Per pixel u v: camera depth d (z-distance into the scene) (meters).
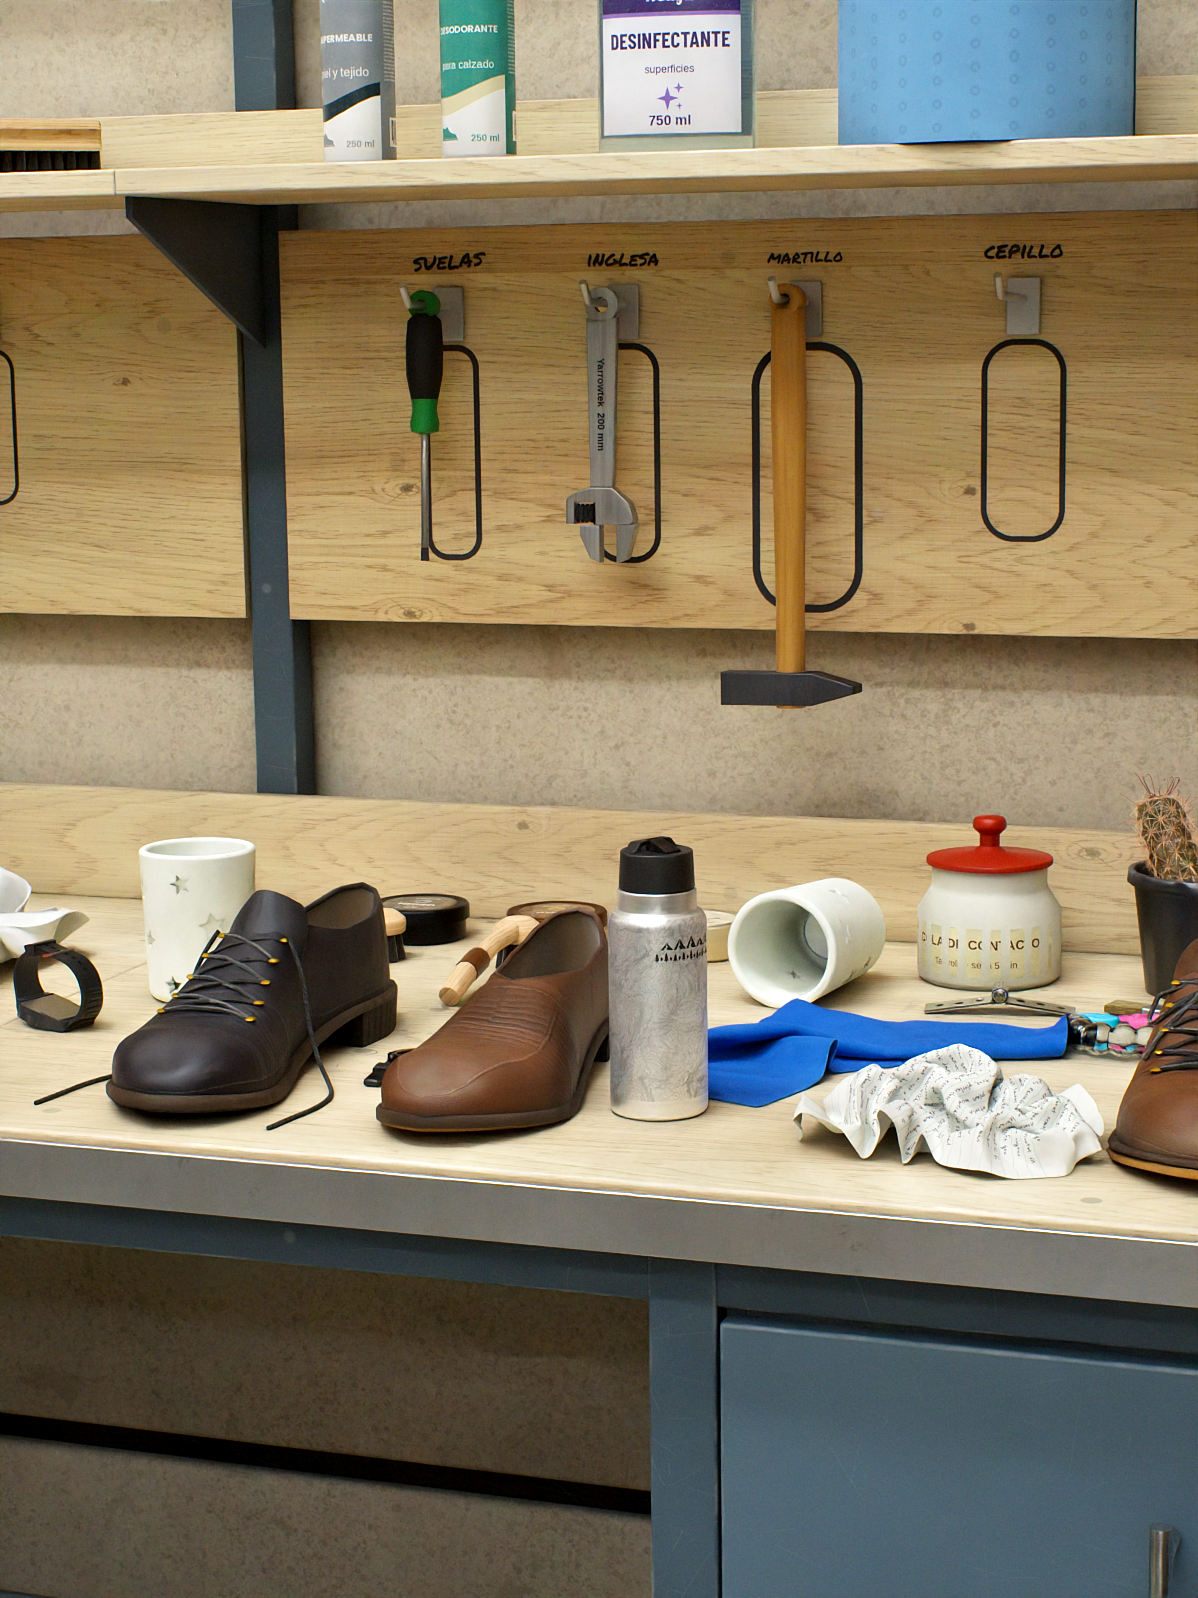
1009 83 1.893
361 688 2.406
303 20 2.336
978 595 2.178
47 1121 1.763
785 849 2.250
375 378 2.308
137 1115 1.774
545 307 2.254
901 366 2.171
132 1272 2.561
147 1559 2.600
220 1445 2.571
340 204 2.349
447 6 2.078
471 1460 2.481
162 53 2.379
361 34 2.124
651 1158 1.669
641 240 2.221
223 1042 1.763
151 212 2.156
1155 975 2.037
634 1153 1.679
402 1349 2.486
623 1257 1.669
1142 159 1.874
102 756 2.494
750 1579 1.668
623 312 2.230
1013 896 2.063
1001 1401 1.603
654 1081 1.738
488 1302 2.453
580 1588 2.465
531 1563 2.477
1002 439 2.155
